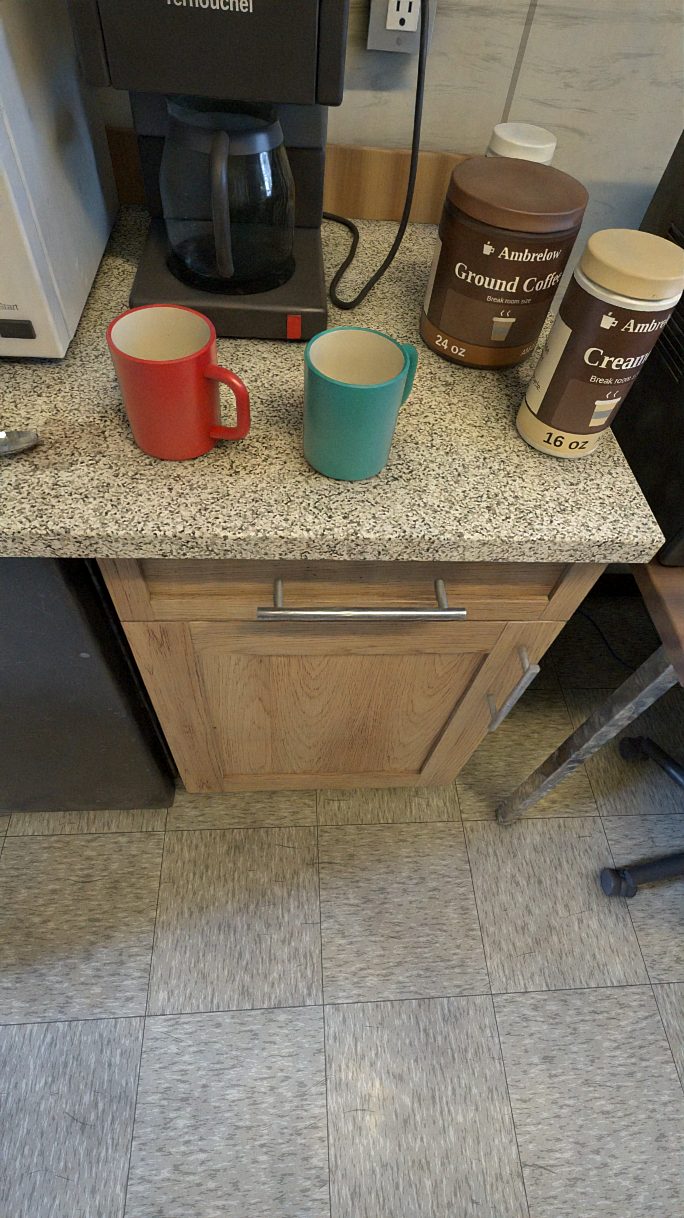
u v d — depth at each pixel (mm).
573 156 784
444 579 606
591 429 528
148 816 1202
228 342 622
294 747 954
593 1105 992
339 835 1210
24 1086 948
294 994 1048
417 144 599
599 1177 941
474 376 623
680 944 1144
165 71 449
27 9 472
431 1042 1024
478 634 684
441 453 547
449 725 895
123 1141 920
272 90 461
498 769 1319
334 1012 1037
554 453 552
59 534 459
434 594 627
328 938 1102
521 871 1198
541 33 683
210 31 432
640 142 775
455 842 1221
